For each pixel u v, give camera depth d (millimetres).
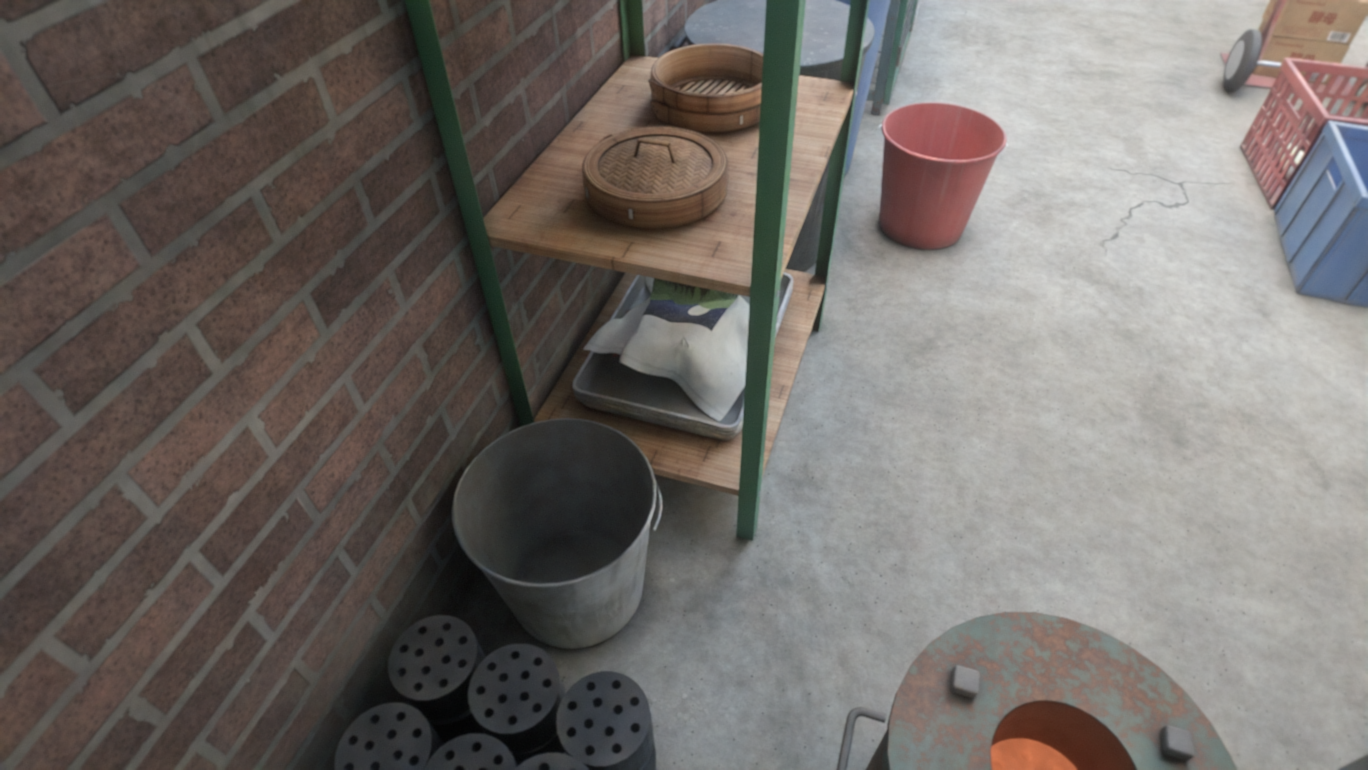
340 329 847
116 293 586
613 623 1200
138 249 595
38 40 491
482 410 1210
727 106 1170
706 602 1282
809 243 1816
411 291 959
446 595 1231
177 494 684
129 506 638
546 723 952
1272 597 1259
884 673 1190
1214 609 1247
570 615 1105
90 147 541
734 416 1349
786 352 1495
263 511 794
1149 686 711
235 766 834
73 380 568
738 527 1346
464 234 1046
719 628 1249
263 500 791
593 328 1556
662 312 1446
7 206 497
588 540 1368
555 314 1396
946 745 680
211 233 658
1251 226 1995
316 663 938
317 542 890
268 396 765
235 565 772
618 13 1359
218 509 734
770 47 724
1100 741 702
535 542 1347
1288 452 1470
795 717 1146
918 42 2845
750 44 1477
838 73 1474
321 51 729
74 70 518
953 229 1901
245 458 754
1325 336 1696
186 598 719
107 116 548
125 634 661
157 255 613
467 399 1156
